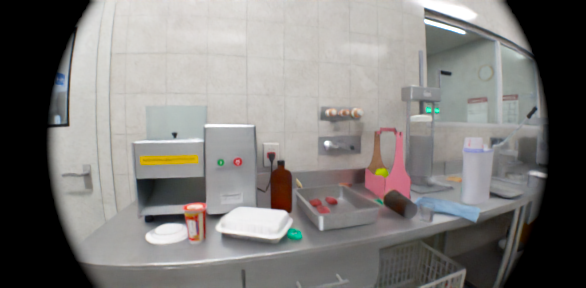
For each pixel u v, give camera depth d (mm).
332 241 652
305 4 1184
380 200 982
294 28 1178
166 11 1001
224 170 799
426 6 1408
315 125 1248
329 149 1254
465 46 4060
